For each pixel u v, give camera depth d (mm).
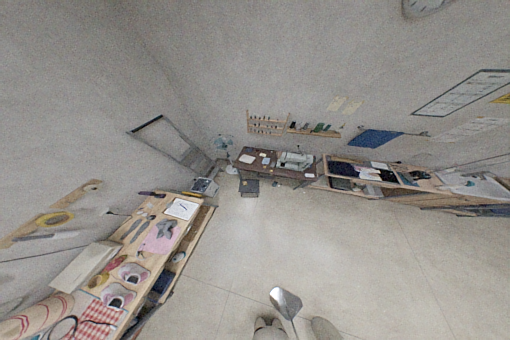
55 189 651
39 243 654
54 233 664
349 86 805
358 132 1137
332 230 1595
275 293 1201
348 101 896
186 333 1053
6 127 489
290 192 1993
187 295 1209
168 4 638
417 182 1214
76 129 659
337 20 567
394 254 1411
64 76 578
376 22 549
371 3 508
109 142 807
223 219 1712
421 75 679
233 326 1075
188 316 1118
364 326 1065
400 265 1343
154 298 1037
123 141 879
